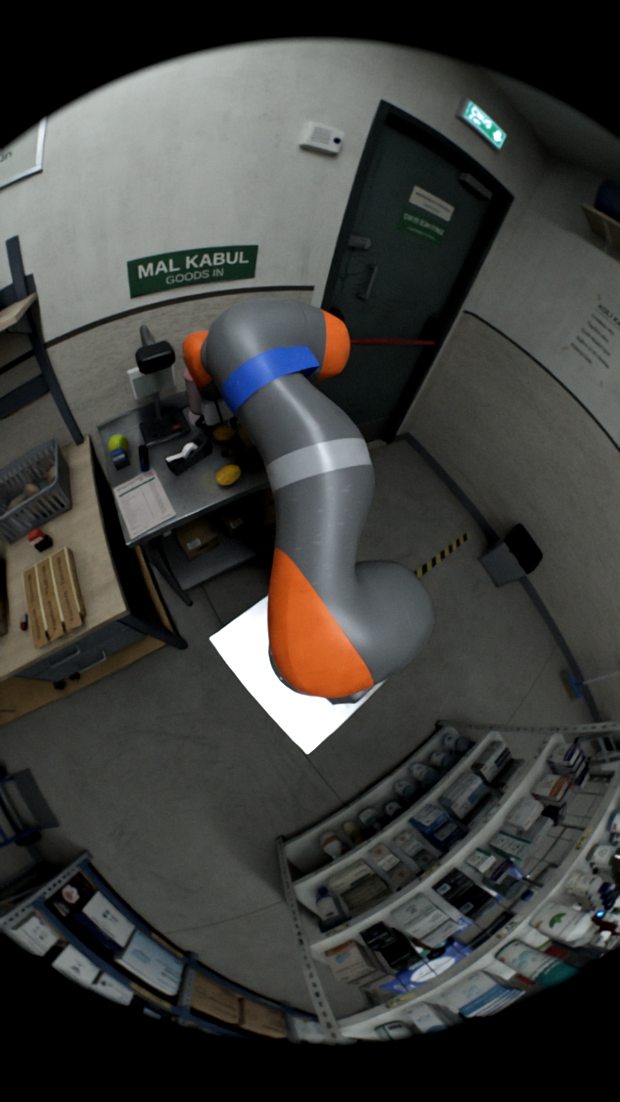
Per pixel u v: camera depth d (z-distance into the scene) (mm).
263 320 277
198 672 1262
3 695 727
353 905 422
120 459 758
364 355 1354
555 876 155
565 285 722
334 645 302
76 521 632
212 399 712
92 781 822
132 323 580
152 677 1192
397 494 2038
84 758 872
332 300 955
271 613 337
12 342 342
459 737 1087
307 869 765
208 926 474
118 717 1045
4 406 434
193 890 626
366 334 1224
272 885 744
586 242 436
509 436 1557
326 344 328
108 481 1011
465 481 2035
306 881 541
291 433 306
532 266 796
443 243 811
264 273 670
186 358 565
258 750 1142
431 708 1383
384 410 1941
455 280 1069
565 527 1443
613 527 1130
